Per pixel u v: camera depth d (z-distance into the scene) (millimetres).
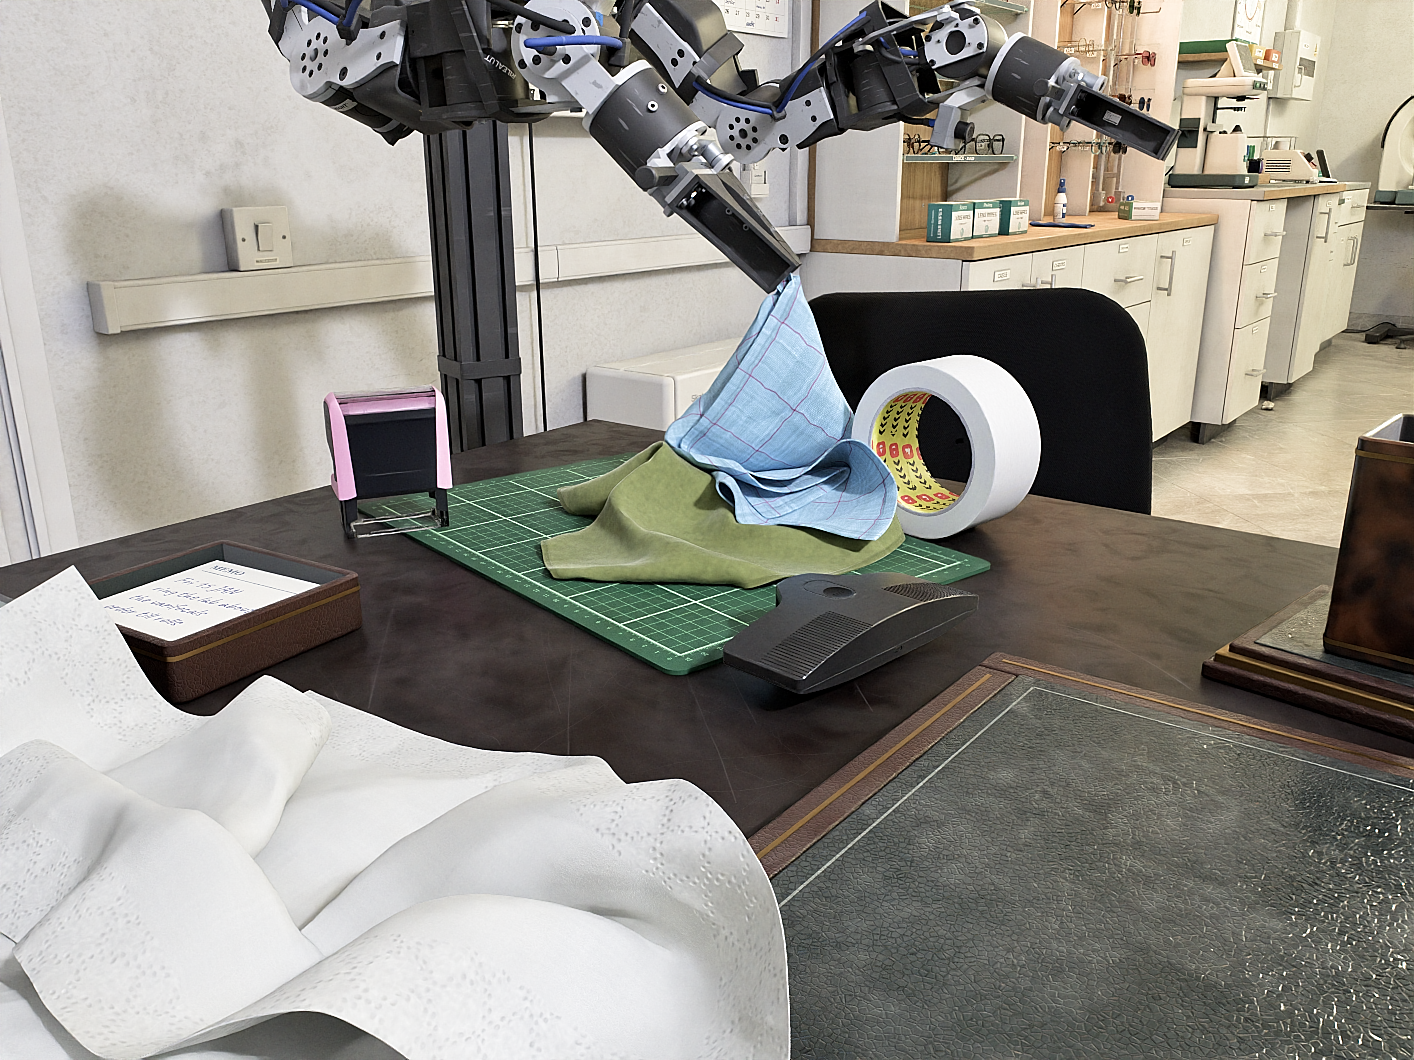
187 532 753
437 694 524
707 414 748
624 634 583
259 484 1745
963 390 690
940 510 724
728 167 808
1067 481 1425
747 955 299
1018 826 390
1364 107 6674
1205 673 537
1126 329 1396
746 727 493
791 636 517
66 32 1419
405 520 769
